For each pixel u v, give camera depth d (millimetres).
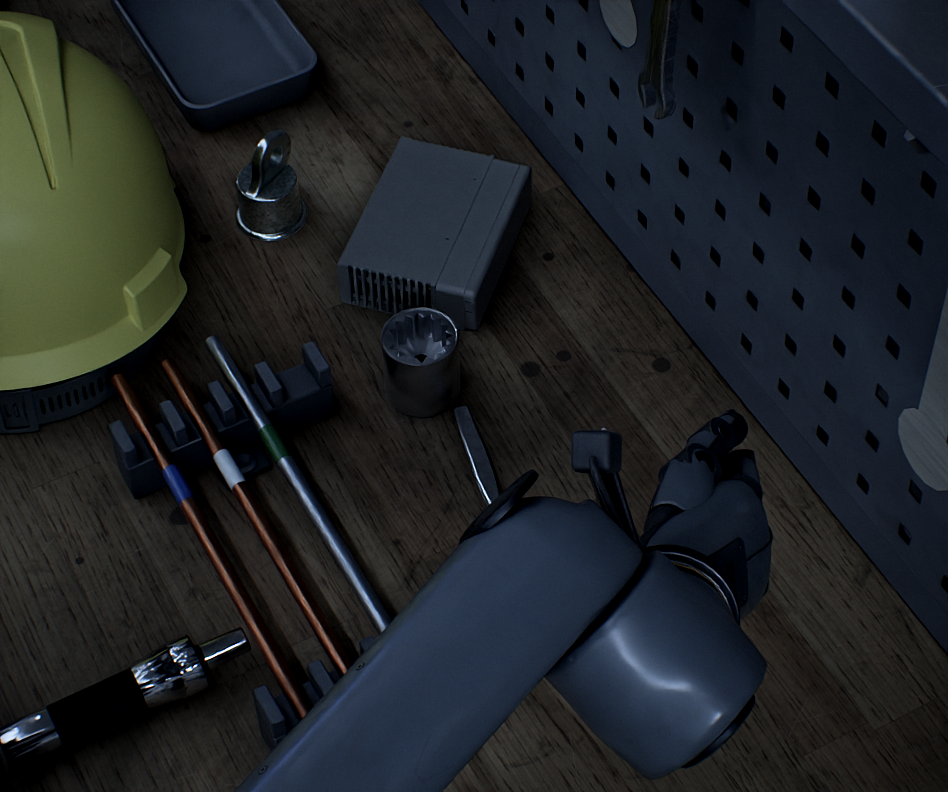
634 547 831
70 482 1183
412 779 760
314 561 1145
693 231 1159
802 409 1121
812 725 1073
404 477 1182
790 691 1086
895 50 580
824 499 1140
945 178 899
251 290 1278
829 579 1132
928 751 1062
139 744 1071
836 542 1148
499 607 790
